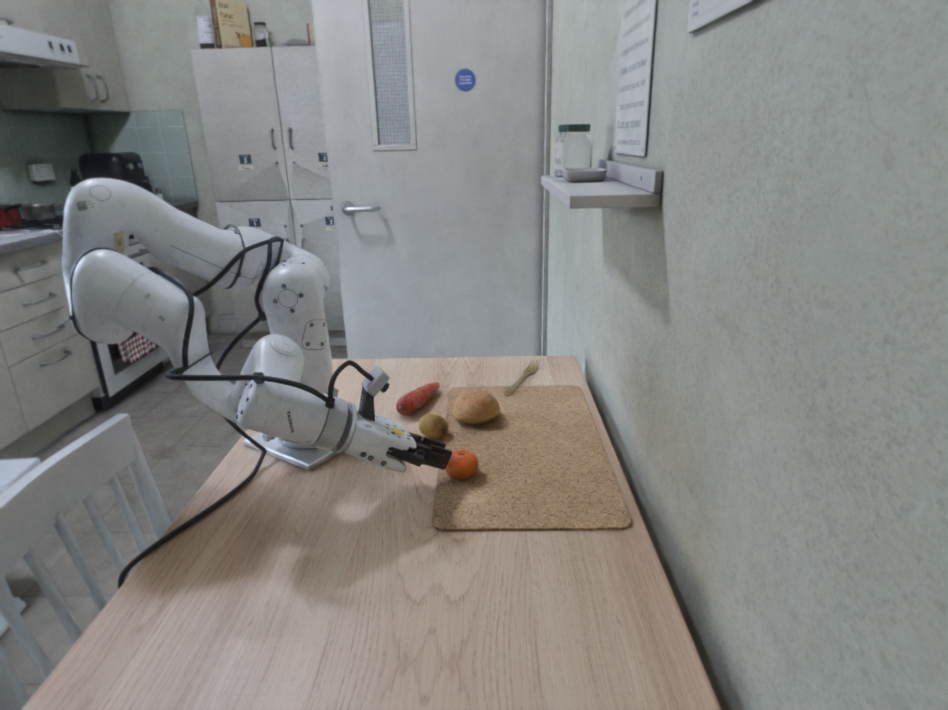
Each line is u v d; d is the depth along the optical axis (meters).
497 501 0.889
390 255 2.431
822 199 0.427
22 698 0.690
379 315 2.519
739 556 0.580
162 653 0.644
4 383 2.359
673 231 0.768
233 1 3.379
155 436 2.744
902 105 0.343
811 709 0.453
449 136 2.270
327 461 1.021
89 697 0.595
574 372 1.372
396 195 2.349
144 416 2.949
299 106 3.344
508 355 2.567
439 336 2.545
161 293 0.823
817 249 0.434
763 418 0.524
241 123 3.382
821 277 0.430
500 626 0.668
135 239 3.214
